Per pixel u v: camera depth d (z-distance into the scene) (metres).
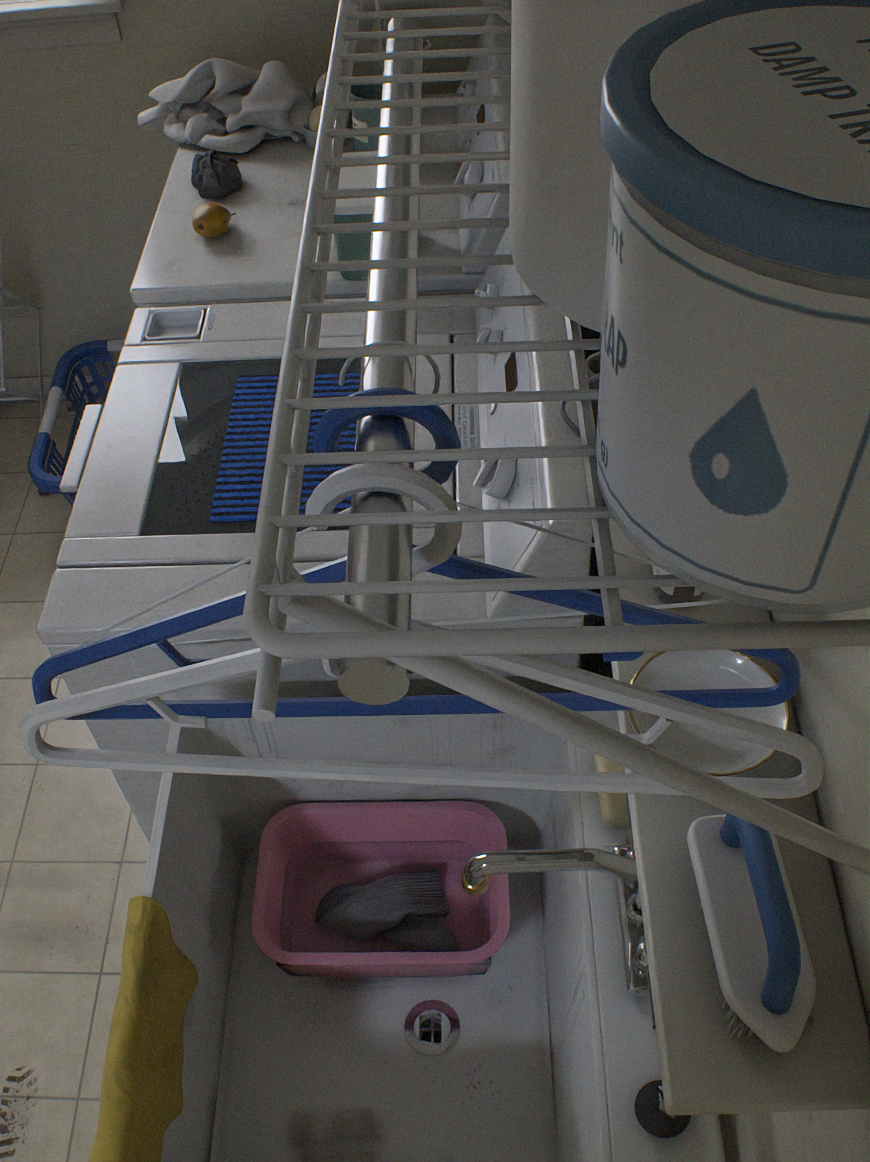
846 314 0.205
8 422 3.025
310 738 1.357
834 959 0.666
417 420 0.447
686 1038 0.640
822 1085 0.618
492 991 1.400
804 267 0.198
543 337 1.399
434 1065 1.342
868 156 0.207
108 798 2.222
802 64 0.234
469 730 1.340
